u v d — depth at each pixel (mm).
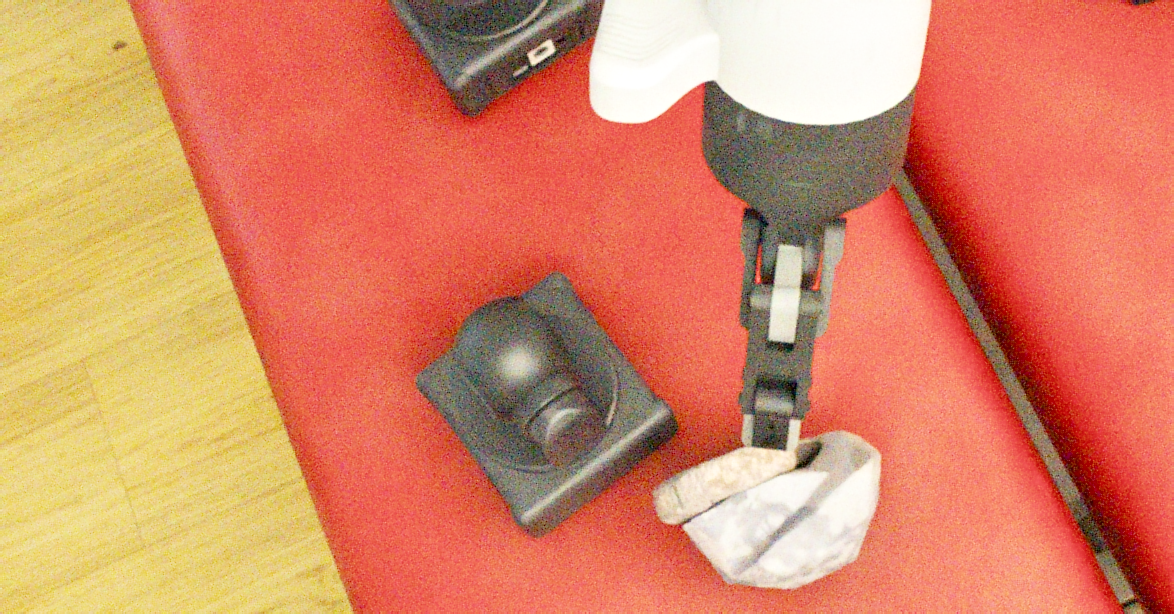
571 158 893
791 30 544
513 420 747
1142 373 818
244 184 927
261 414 1575
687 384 845
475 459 812
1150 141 848
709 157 611
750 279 634
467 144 904
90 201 1672
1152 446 810
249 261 920
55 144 1698
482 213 891
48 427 1604
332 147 918
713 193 877
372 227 900
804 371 607
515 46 874
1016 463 825
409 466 857
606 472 808
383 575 849
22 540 1572
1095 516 843
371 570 853
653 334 856
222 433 1575
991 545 803
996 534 805
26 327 1640
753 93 568
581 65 910
